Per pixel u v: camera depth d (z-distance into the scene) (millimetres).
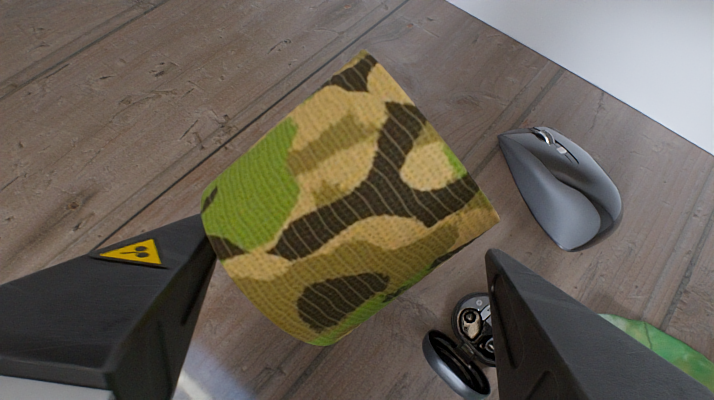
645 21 372
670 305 336
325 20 458
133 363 66
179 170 361
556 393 77
